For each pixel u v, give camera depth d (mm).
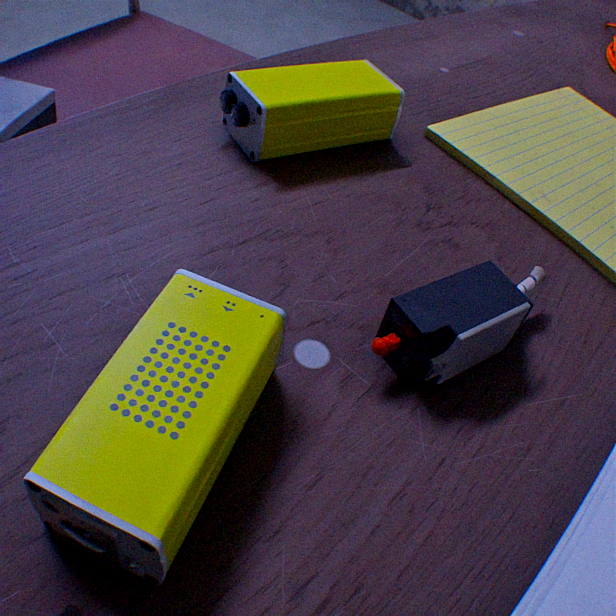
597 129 466
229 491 217
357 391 257
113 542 168
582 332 306
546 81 534
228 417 197
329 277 300
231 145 363
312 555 205
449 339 250
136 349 206
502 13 658
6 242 279
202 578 193
